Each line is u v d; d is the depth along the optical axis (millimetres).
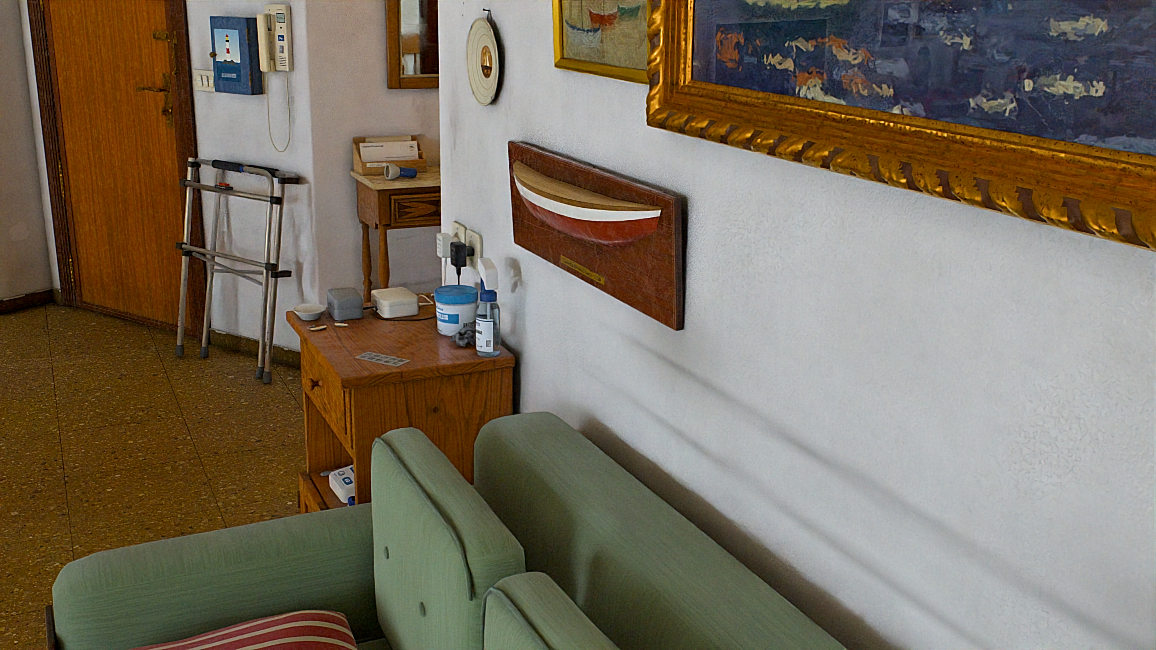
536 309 2161
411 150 4282
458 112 2430
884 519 1301
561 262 1989
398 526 1704
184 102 4505
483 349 2207
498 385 2241
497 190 2275
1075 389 1037
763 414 1501
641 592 1431
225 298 4686
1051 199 986
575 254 1931
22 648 2624
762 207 1452
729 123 1432
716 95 1482
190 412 4051
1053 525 1077
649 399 1787
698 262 1608
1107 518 1020
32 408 4055
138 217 4869
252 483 3499
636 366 1814
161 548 1873
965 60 1101
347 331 2355
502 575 1480
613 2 1729
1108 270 990
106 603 1779
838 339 1341
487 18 2219
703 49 1519
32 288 5250
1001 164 1048
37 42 4924
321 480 2548
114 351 4680
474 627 1491
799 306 1403
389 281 4498
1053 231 1040
